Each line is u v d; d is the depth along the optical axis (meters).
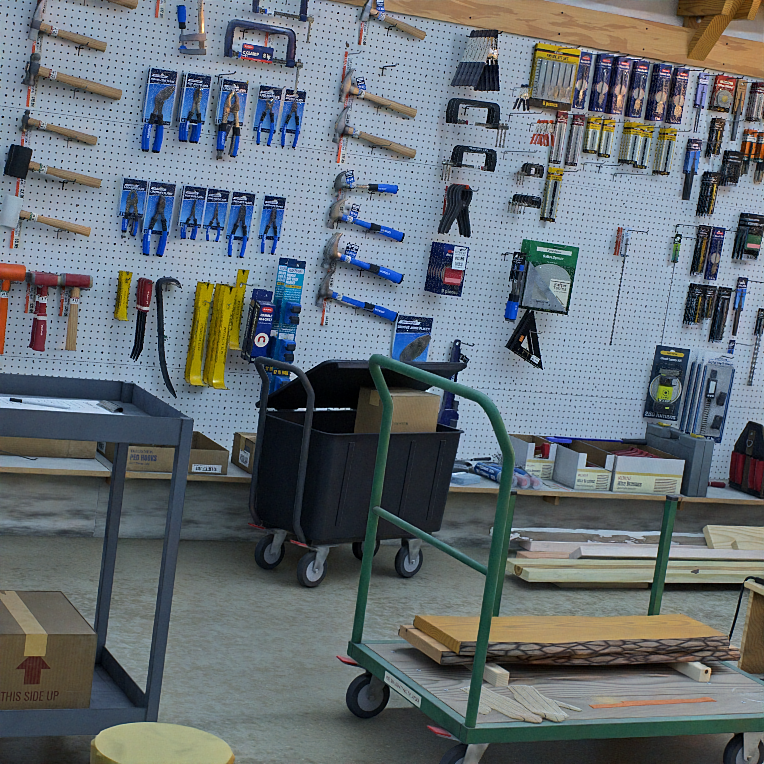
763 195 7.338
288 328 6.372
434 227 6.696
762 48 7.177
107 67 6.037
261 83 6.290
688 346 7.312
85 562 5.650
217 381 6.279
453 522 6.623
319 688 4.657
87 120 6.089
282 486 5.740
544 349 7.009
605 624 4.604
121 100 6.079
